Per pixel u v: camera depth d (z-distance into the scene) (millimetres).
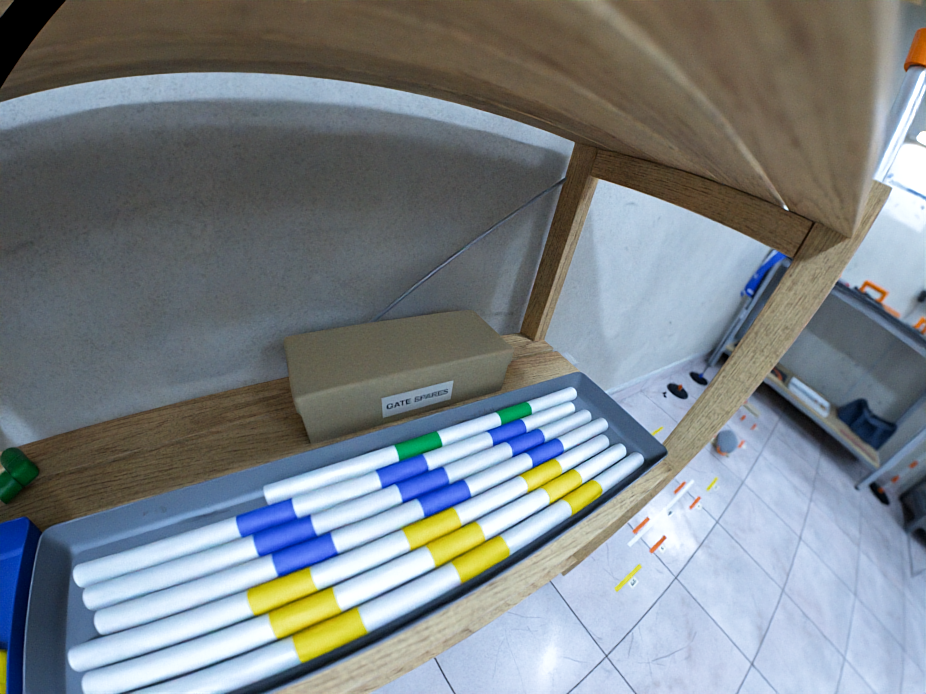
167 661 123
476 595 238
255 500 245
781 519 936
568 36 78
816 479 1164
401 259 397
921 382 1069
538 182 428
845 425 1303
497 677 496
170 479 232
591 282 664
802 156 96
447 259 411
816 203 153
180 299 261
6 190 96
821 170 98
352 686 167
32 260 140
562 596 644
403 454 307
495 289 527
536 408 406
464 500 291
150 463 235
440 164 338
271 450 291
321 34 98
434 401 380
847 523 976
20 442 191
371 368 314
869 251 1165
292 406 341
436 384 363
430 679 471
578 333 771
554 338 725
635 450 408
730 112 92
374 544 231
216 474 253
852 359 1375
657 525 839
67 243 158
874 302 1025
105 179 156
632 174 341
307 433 297
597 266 639
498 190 404
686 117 121
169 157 182
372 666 180
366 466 286
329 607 187
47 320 173
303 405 270
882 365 1238
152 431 260
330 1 68
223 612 160
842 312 1371
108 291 207
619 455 371
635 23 58
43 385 194
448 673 486
